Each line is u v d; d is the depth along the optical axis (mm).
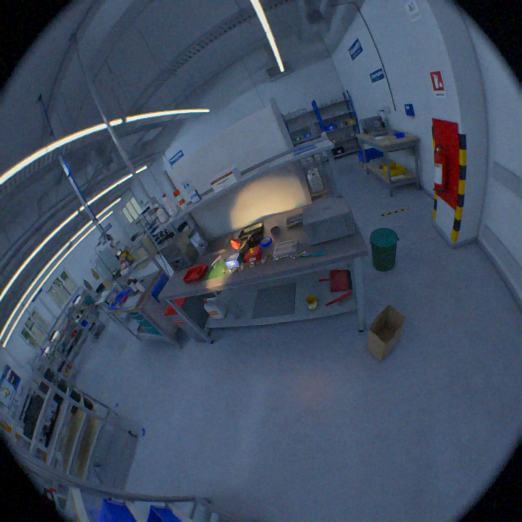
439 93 669
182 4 981
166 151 6557
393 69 1433
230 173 1254
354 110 4171
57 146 981
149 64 2095
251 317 1888
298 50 3570
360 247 893
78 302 6417
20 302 2022
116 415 1526
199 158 1469
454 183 1006
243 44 3162
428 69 614
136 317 2063
